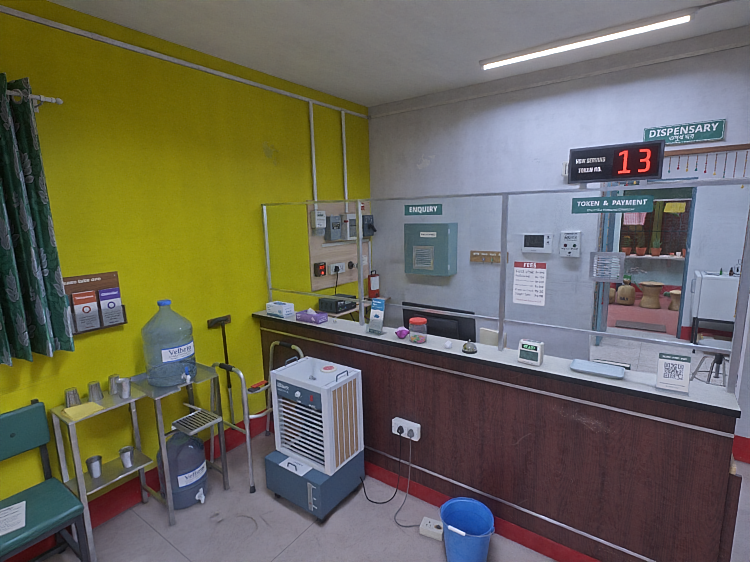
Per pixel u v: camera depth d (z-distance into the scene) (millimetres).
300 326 2728
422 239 3650
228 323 2892
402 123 3814
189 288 2629
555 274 3228
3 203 1780
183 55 2477
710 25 2382
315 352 2783
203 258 2692
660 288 6688
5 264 1797
